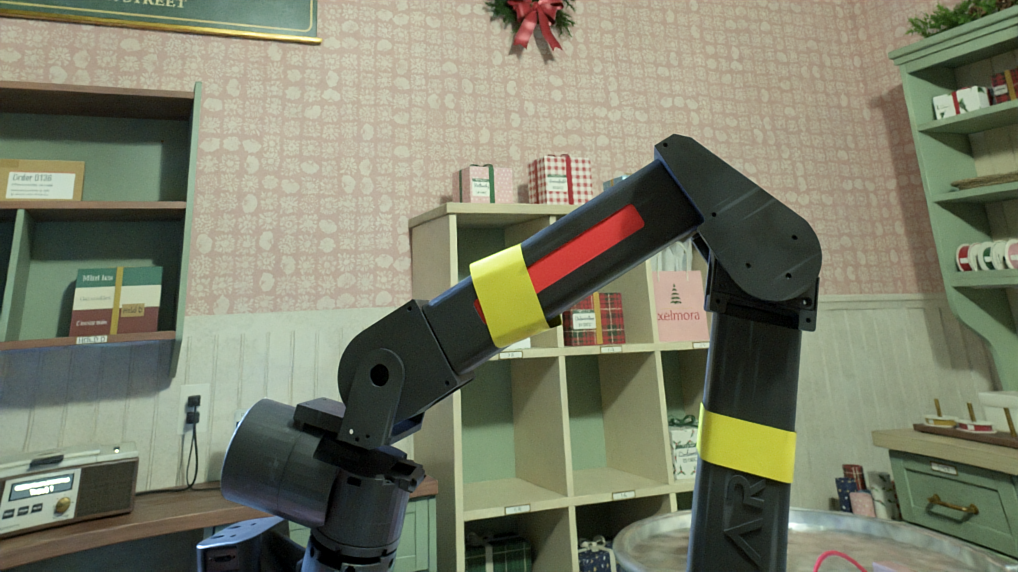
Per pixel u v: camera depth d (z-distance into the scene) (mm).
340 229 2384
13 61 2187
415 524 1907
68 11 2251
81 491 1745
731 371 487
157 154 2243
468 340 519
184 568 2010
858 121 3297
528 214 2250
